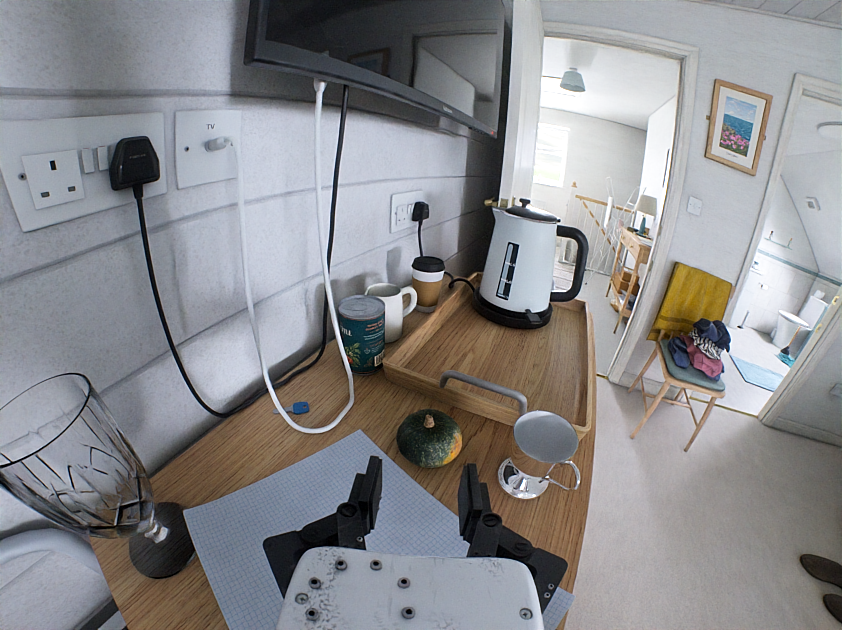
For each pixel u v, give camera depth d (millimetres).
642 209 2140
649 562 667
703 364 967
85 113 119
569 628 527
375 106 474
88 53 100
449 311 628
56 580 118
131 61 131
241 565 177
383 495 278
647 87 1771
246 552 190
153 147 185
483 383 353
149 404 247
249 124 281
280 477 278
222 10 174
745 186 885
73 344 158
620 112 2859
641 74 1574
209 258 298
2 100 68
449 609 71
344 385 428
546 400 412
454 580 85
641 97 2068
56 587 116
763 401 1359
